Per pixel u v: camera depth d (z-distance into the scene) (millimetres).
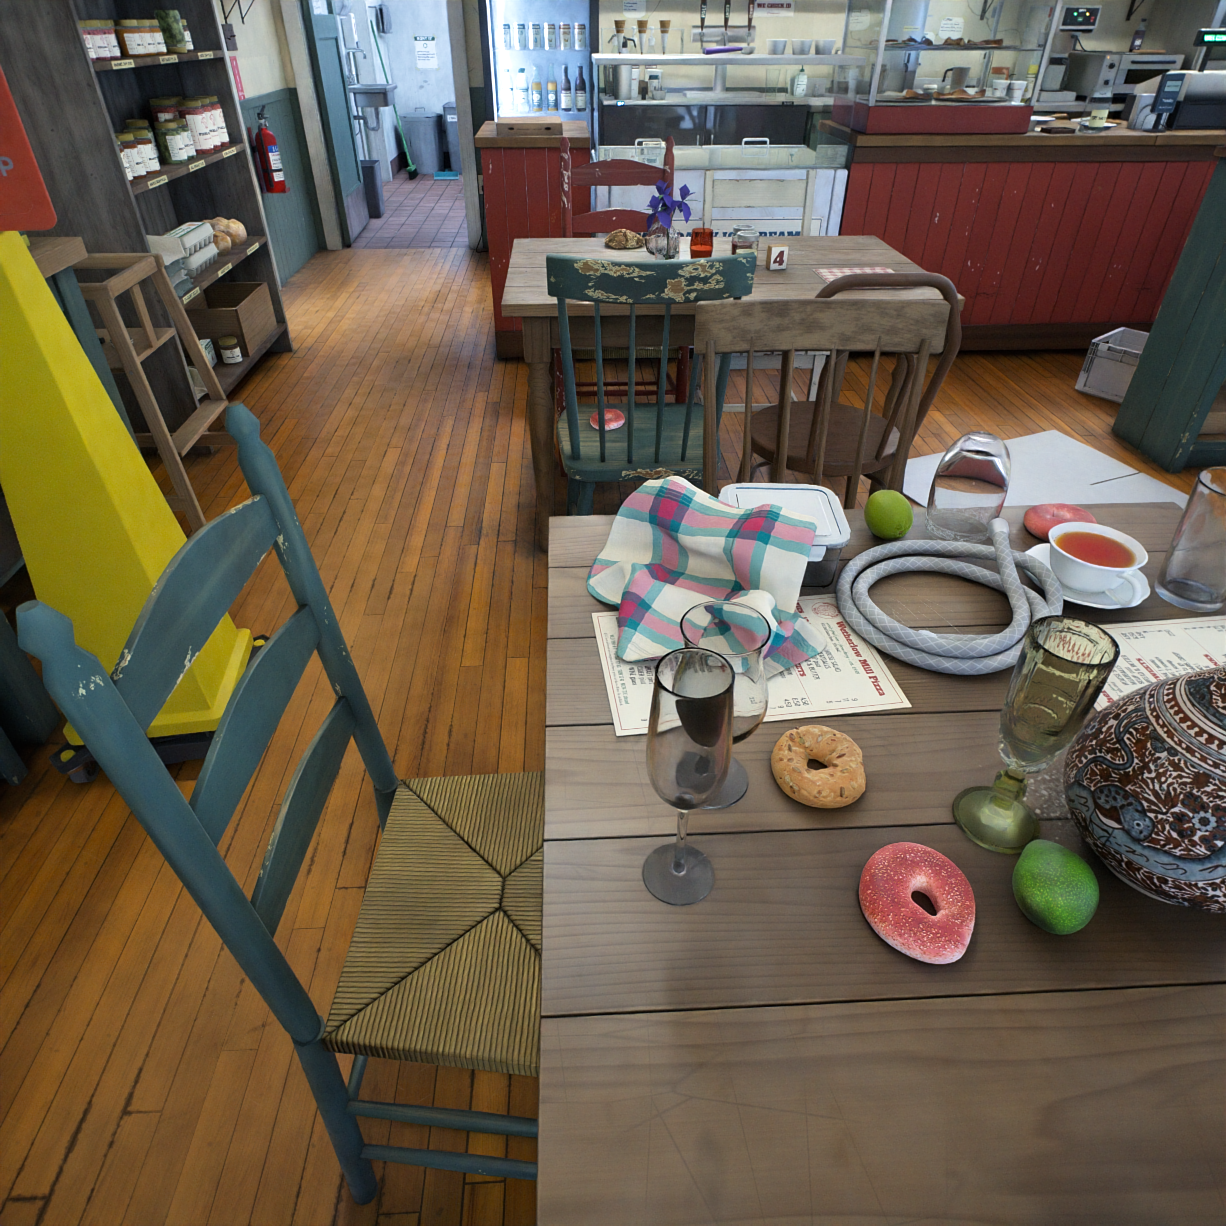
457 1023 854
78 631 1534
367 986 886
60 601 1498
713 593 966
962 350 3885
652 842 678
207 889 678
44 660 535
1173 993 574
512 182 3369
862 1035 549
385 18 7517
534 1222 1087
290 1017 804
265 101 4664
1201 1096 519
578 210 3445
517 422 3234
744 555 924
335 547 2469
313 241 5502
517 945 926
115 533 1451
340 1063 1252
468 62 5034
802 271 2208
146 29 2689
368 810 1651
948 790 724
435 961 910
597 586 971
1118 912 626
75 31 2238
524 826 1062
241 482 2811
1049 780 734
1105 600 949
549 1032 550
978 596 968
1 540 1774
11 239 1251
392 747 1793
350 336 4098
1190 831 557
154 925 1441
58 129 2371
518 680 1976
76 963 1383
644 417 2157
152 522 1549
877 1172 484
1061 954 598
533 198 3408
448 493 2750
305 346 3972
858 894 638
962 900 608
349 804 1663
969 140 3345
